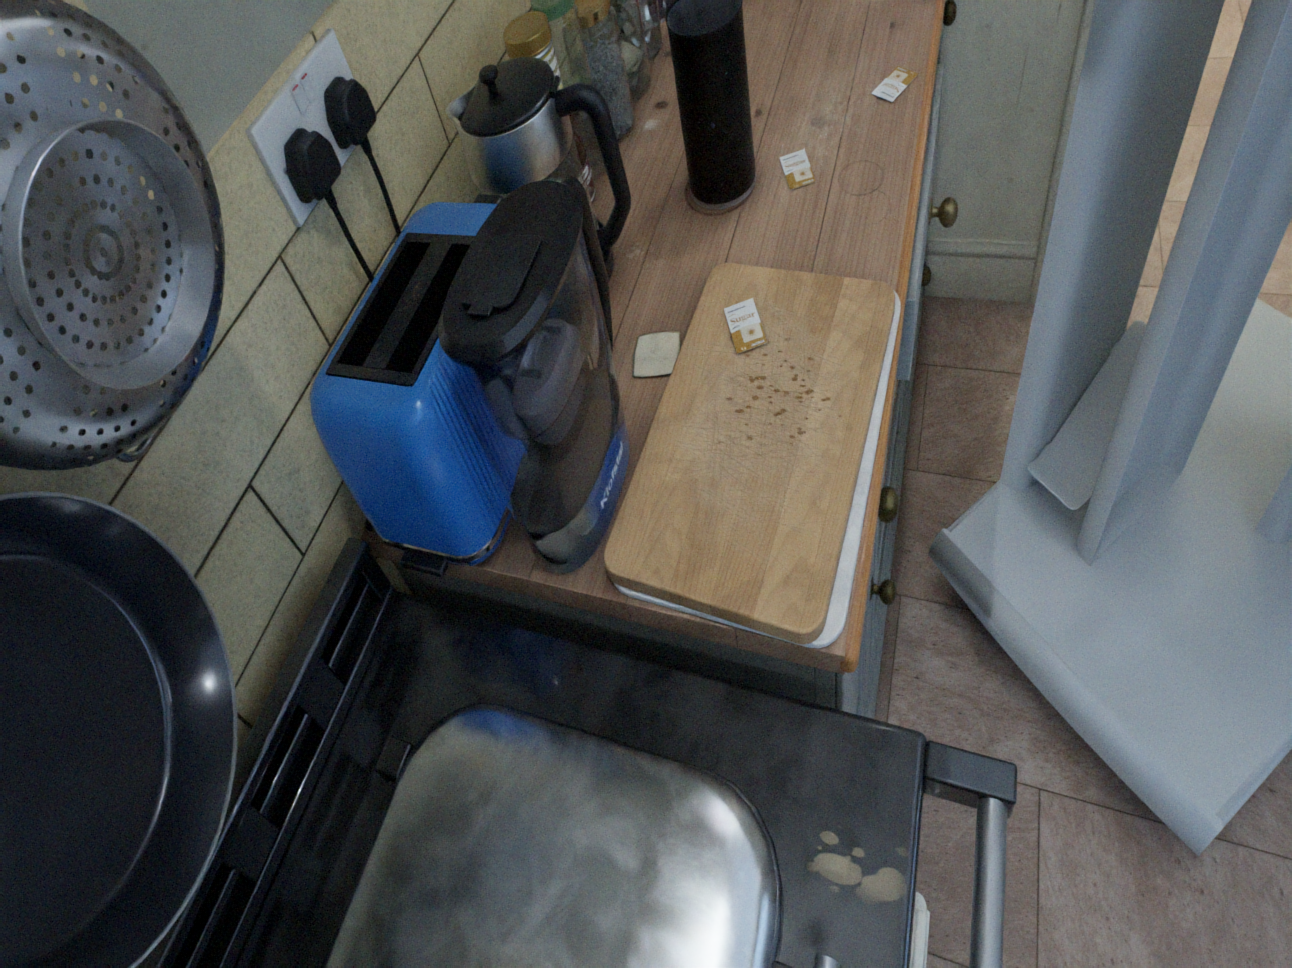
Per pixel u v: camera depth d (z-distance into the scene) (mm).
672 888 609
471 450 764
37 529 519
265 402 764
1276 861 1346
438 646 850
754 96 1195
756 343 881
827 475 770
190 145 534
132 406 484
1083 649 1454
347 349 770
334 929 716
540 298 637
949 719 1595
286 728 748
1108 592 1498
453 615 867
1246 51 907
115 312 463
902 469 1849
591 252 815
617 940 598
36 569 534
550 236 673
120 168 454
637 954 590
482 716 732
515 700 795
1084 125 1135
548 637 824
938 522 1832
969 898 1423
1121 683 1407
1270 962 1278
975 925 609
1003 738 1552
